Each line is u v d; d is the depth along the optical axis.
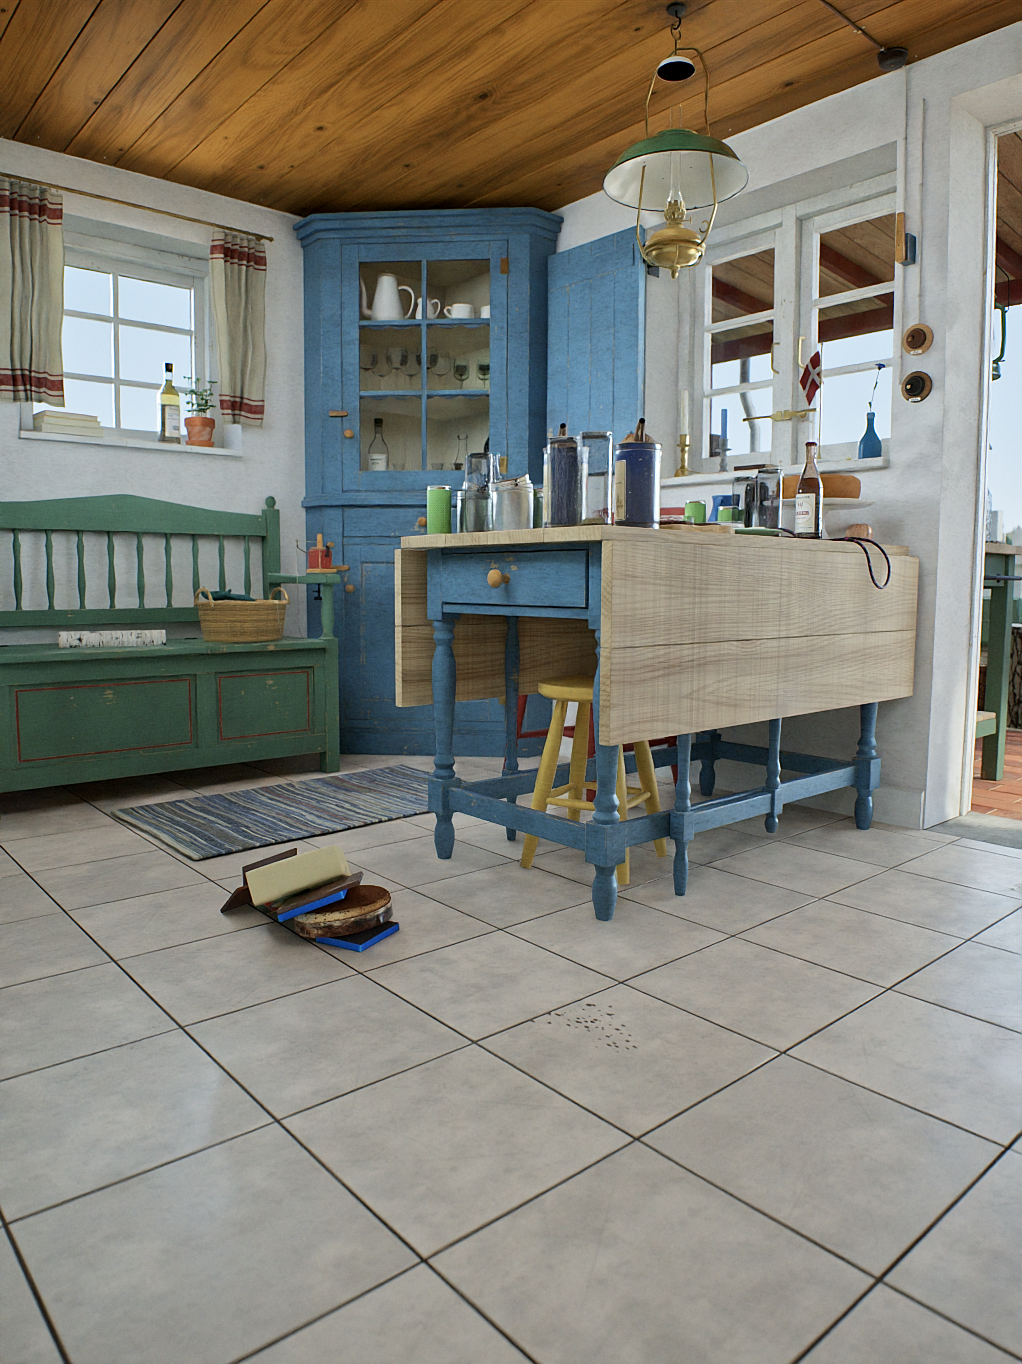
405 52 2.259
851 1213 0.916
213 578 3.229
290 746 2.974
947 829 2.390
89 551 2.947
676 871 1.875
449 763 2.101
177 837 2.251
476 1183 0.969
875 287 2.593
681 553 1.699
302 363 3.383
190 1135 1.046
